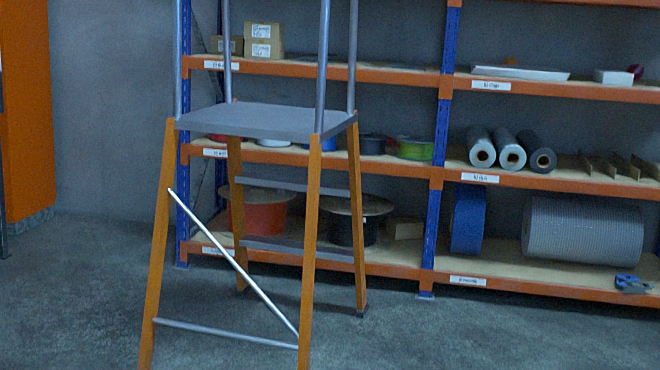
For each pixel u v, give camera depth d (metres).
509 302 3.121
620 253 3.127
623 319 3.013
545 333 2.834
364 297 2.882
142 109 3.767
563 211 3.182
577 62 3.328
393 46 3.457
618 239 3.110
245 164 3.744
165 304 2.890
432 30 3.406
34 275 3.104
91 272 3.175
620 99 2.764
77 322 2.687
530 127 3.441
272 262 3.198
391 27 3.436
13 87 3.426
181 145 3.128
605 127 3.380
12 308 2.771
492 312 3.004
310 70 2.947
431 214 3.013
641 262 3.338
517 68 2.989
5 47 3.332
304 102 3.604
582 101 3.369
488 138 3.113
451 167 2.967
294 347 2.075
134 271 3.216
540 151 2.916
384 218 3.686
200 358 2.473
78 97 3.813
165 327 2.689
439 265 3.137
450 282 3.075
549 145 3.447
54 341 2.531
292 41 3.536
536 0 3.231
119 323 2.699
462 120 3.489
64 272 3.157
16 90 3.453
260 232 3.345
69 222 3.843
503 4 3.320
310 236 2.022
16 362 2.374
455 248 3.215
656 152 3.369
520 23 3.329
